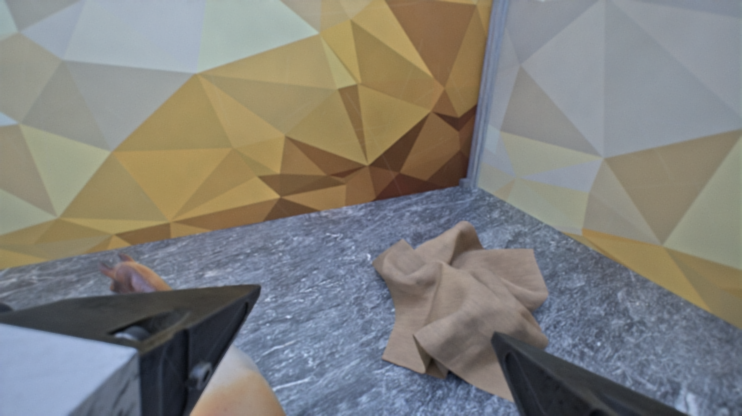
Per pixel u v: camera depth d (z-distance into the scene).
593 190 0.424
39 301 0.378
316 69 0.464
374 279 0.394
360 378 0.272
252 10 0.405
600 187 0.414
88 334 0.054
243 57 0.425
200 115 0.439
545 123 0.476
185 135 0.444
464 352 0.248
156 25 0.379
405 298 0.323
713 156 0.303
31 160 0.397
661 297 0.350
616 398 0.074
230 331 0.094
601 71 0.386
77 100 0.386
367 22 0.459
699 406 0.243
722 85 0.289
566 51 0.424
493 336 0.117
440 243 0.387
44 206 0.425
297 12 0.423
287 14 0.420
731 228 0.301
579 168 0.437
